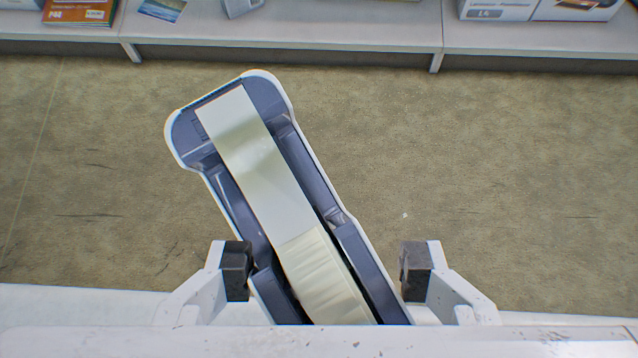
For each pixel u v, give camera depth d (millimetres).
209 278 159
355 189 1453
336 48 1489
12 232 1425
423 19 1493
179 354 125
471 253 1370
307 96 1581
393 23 1489
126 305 327
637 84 1571
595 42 1446
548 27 1471
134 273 1370
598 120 1524
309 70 1620
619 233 1383
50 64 1653
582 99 1554
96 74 1633
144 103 1585
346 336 129
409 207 1427
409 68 1614
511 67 1576
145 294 333
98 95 1601
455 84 1586
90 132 1548
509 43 1451
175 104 1581
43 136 1546
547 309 1307
